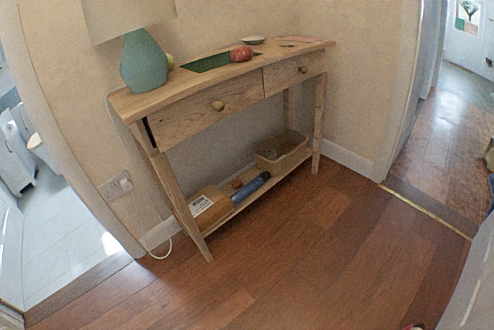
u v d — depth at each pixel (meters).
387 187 1.192
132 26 0.386
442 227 0.897
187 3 0.667
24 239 1.079
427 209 1.010
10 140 1.263
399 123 0.958
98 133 0.671
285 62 0.738
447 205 0.992
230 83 0.626
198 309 0.809
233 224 1.153
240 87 0.658
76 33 0.465
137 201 0.905
